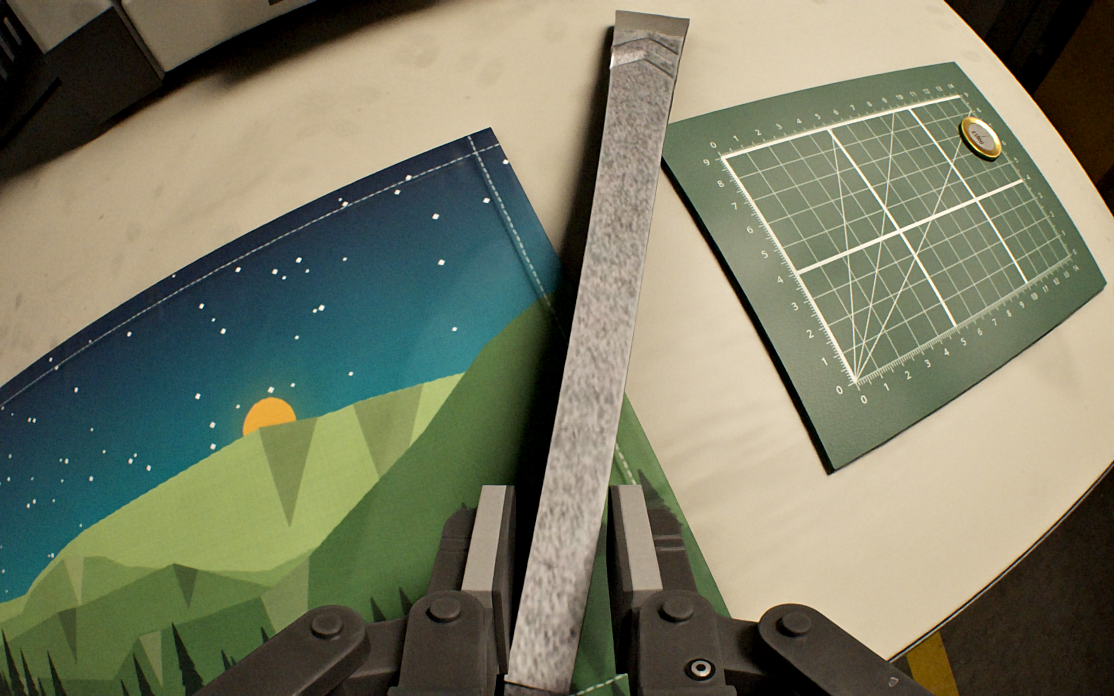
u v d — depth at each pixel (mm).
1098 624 747
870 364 178
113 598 159
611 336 145
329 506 170
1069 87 800
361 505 170
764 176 204
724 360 184
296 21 254
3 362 198
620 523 116
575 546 120
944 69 226
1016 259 190
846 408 174
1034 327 179
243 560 164
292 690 72
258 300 195
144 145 233
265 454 176
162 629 156
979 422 172
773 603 158
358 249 199
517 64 231
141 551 165
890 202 199
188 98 241
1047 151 214
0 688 141
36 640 151
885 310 184
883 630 152
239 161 222
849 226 196
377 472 173
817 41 234
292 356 187
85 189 228
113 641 153
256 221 211
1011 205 198
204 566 164
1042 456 166
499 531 114
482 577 101
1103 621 747
